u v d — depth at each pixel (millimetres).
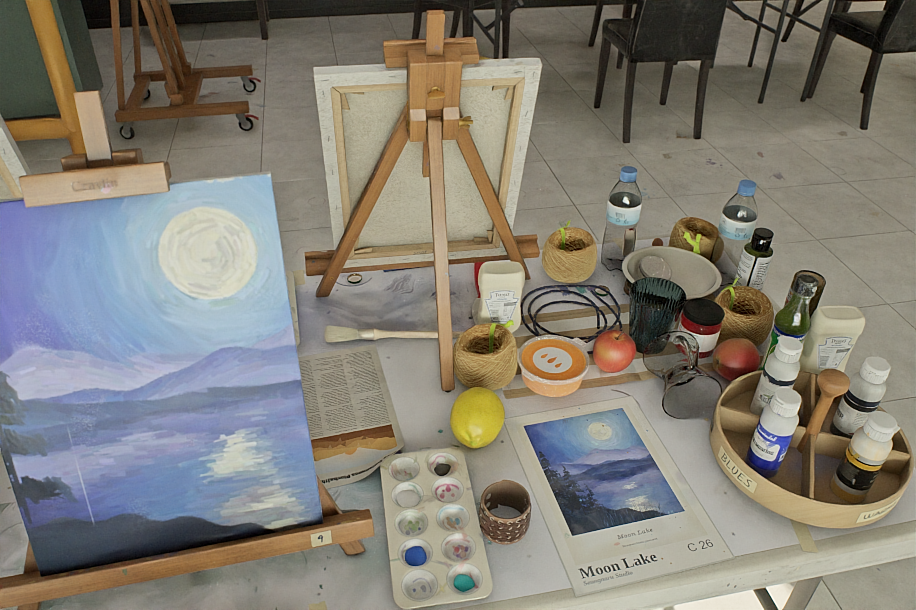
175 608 823
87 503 757
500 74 984
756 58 4769
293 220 2990
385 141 1072
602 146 3610
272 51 4750
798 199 3194
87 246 679
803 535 912
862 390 954
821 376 920
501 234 1238
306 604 830
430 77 935
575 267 1322
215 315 729
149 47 4807
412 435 1043
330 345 1202
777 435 907
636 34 3355
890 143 3702
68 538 764
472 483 974
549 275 1360
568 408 1090
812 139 3723
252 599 834
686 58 3473
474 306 1269
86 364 713
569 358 1125
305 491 814
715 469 998
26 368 700
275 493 805
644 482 978
